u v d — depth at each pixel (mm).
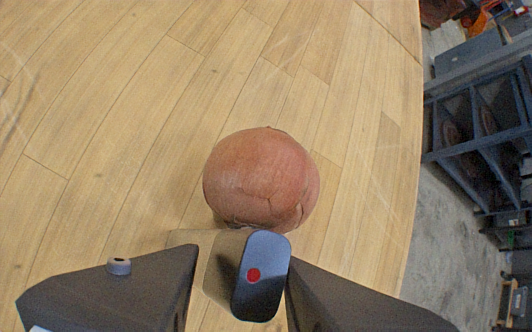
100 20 181
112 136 174
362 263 262
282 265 75
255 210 148
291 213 153
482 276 2101
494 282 2276
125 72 187
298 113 260
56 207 146
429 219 1712
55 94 157
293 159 152
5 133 134
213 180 156
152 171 184
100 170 166
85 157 162
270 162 147
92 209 159
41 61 153
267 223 153
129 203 172
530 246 2107
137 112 187
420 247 1603
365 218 276
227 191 150
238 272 68
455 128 1828
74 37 169
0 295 112
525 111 1155
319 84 283
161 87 199
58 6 163
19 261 125
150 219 177
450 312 1702
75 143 160
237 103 229
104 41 181
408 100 371
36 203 139
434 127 1716
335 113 285
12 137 137
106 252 157
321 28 308
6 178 131
